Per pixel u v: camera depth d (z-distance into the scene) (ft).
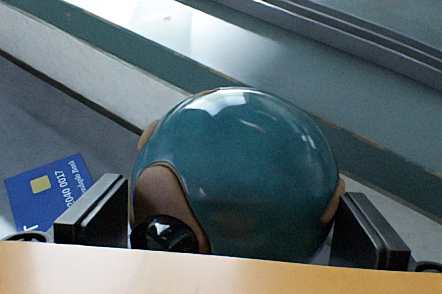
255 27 0.878
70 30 0.970
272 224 0.357
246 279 0.168
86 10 0.888
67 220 0.300
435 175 0.614
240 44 0.828
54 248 0.186
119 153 0.939
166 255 0.185
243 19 0.899
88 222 0.308
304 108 0.698
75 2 0.910
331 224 0.406
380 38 0.811
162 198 0.370
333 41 0.832
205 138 0.375
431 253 0.710
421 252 0.724
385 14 0.957
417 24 0.937
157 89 0.896
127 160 0.926
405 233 0.720
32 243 0.189
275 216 0.356
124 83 0.961
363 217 0.346
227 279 0.168
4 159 0.907
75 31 0.960
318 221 0.381
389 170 0.663
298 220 0.366
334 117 0.686
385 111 0.705
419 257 0.735
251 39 0.843
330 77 0.765
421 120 0.694
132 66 0.913
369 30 0.822
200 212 0.359
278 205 0.357
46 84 1.098
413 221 0.690
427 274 0.178
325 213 0.388
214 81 0.779
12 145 0.938
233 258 0.185
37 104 1.040
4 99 1.047
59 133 0.973
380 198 0.703
